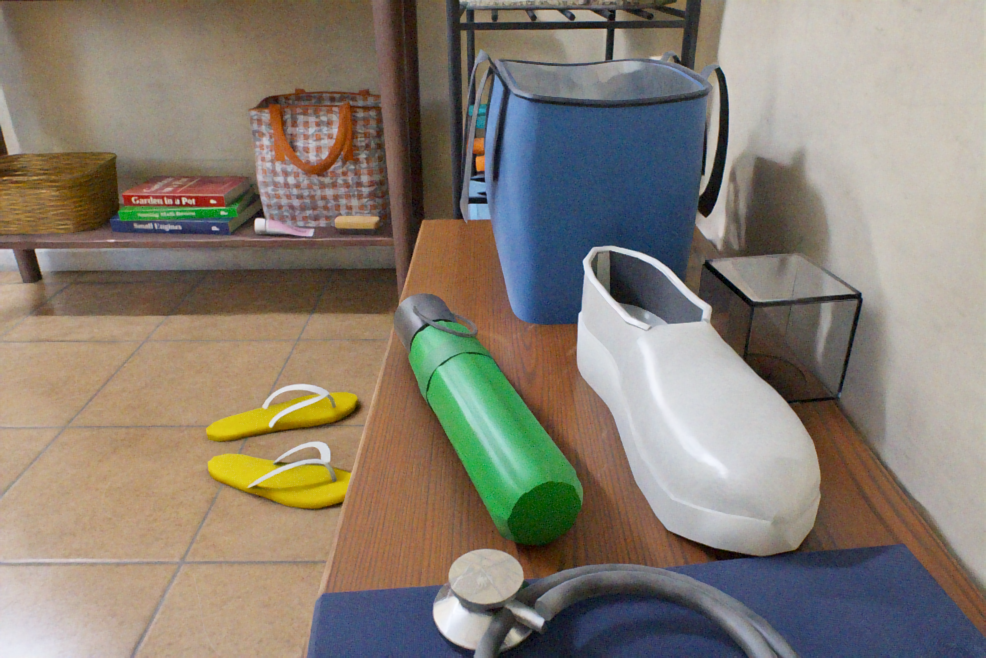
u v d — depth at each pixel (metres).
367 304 1.756
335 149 1.547
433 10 1.697
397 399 0.516
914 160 0.445
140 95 1.785
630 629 0.319
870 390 0.500
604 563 0.373
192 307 1.752
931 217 0.428
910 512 0.405
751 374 0.427
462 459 0.410
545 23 0.825
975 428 0.390
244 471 1.161
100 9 1.700
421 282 0.705
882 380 0.484
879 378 0.488
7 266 1.969
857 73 0.514
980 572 0.387
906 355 0.455
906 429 0.456
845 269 0.534
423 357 0.486
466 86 1.771
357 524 0.401
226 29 1.718
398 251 1.578
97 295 1.823
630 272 0.550
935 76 0.423
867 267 0.502
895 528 0.394
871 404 0.498
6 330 1.652
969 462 0.395
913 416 0.448
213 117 1.807
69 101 1.792
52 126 1.819
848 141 0.528
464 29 0.828
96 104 1.795
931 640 0.311
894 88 0.467
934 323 0.426
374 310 1.725
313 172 1.573
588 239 0.586
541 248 0.590
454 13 0.818
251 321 1.679
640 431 0.424
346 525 0.400
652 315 0.543
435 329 0.503
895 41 0.465
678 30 1.016
